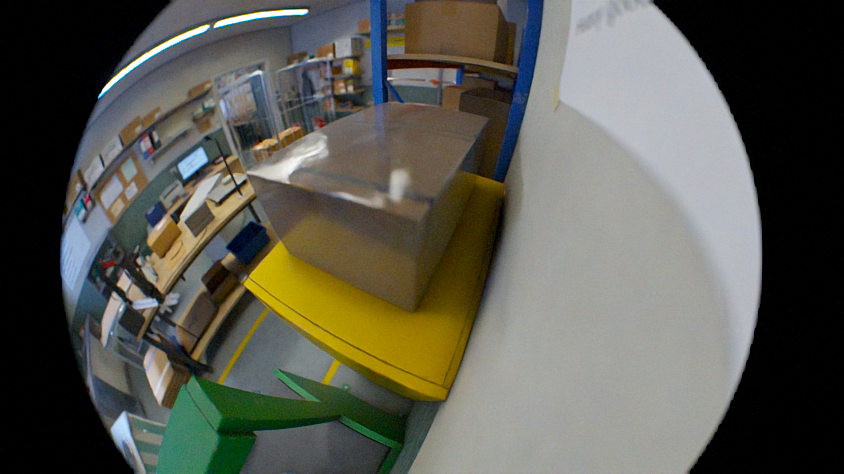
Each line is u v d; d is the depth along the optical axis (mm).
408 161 245
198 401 123
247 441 145
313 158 258
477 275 381
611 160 58
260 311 1575
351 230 233
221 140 2149
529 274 145
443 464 118
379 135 306
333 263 326
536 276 129
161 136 1109
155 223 1317
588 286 64
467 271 386
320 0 1161
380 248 234
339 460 433
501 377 116
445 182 217
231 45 1256
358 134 313
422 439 265
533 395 70
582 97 85
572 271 81
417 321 325
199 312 1242
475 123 377
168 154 1356
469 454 92
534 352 89
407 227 190
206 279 1331
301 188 215
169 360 787
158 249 809
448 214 303
